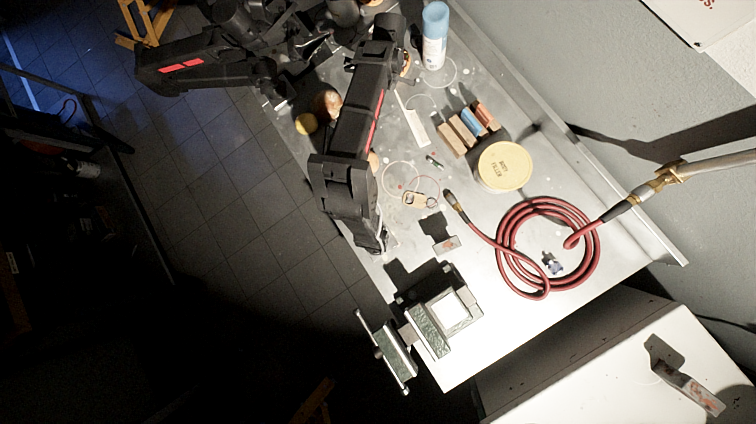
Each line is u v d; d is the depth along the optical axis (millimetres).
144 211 2011
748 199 437
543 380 663
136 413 1600
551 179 753
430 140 820
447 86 830
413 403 1573
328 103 827
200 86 781
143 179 2044
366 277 1697
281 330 1745
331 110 832
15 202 1261
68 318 1174
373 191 426
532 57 662
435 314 674
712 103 399
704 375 586
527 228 749
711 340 591
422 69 849
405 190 815
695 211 534
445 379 740
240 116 1971
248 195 1890
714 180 465
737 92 366
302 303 1743
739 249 503
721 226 506
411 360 642
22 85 2352
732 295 581
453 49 840
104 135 2150
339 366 1662
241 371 1757
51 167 2028
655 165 548
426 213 797
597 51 505
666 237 622
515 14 624
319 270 1749
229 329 1802
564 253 728
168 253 1939
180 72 750
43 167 1981
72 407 1403
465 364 736
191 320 1853
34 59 2364
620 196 647
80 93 2204
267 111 920
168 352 1853
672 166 477
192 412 1651
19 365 1296
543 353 747
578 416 614
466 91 819
